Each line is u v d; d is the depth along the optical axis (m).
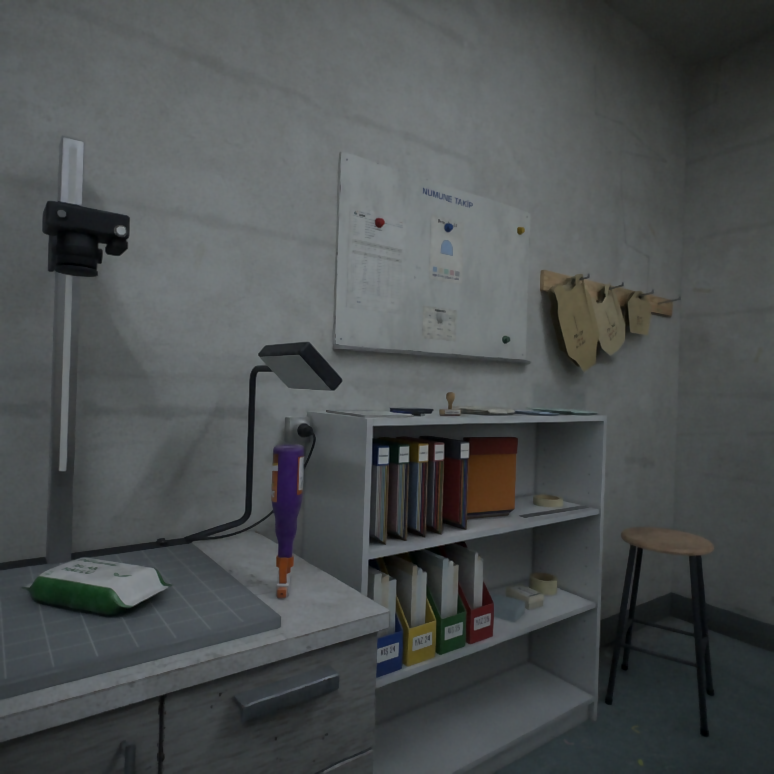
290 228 1.501
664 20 2.454
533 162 2.096
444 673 1.845
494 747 1.594
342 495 1.374
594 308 2.244
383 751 1.561
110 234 0.901
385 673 1.367
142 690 0.713
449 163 1.841
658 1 2.337
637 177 2.532
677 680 2.169
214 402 1.386
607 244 2.400
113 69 1.235
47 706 0.650
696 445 2.718
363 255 1.631
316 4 1.534
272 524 1.487
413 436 1.745
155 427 1.304
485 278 1.940
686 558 2.742
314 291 1.548
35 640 0.763
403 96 1.721
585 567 1.921
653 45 2.592
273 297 1.475
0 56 1.112
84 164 1.205
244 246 1.424
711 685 2.065
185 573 1.043
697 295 2.733
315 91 1.538
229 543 1.311
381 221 1.646
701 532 2.689
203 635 0.799
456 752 1.567
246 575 1.101
